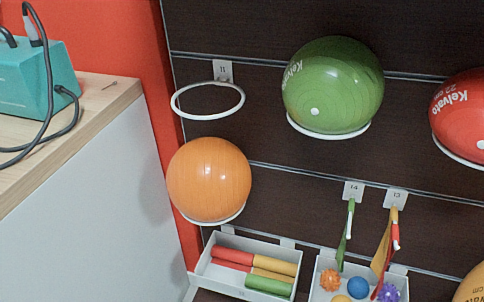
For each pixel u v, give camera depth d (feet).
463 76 1.788
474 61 2.035
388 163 2.635
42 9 2.746
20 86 2.153
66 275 2.351
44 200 2.070
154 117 3.062
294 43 2.312
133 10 2.496
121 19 2.572
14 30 2.972
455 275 3.110
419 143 2.457
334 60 1.803
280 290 3.408
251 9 2.267
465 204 2.636
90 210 2.477
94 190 2.483
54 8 2.704
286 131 2.757
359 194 2.887
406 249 3.110
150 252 3.425
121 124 2.657
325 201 3.074
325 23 2.173
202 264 3.630
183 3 2.391
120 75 2.898
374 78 1.834
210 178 2.496
